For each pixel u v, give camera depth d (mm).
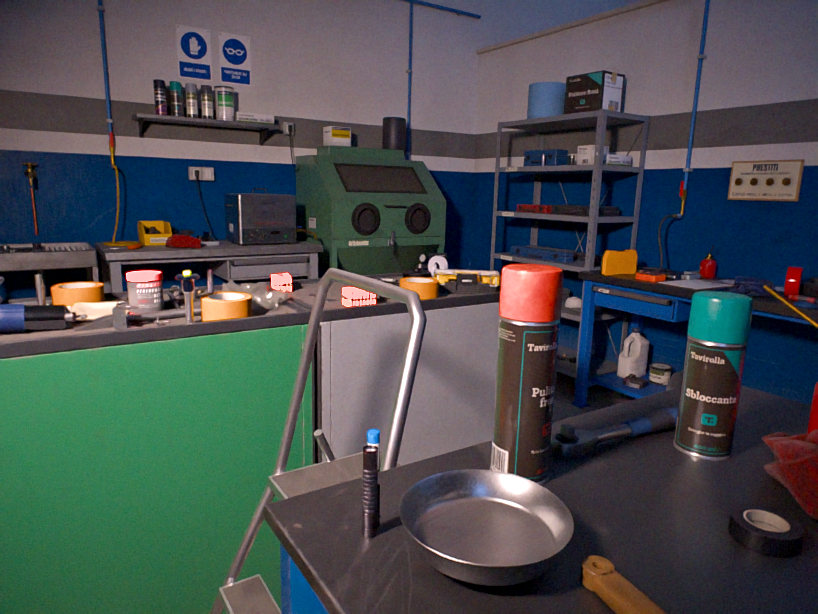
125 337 1115
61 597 1138
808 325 2825
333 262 3598
